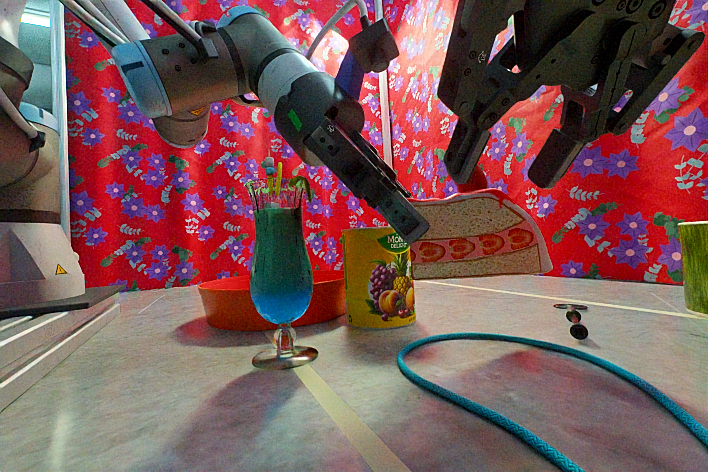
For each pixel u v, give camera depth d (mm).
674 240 469
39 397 207
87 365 263
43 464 139
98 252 749
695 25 436
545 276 627
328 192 1032
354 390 192
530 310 362
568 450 129
